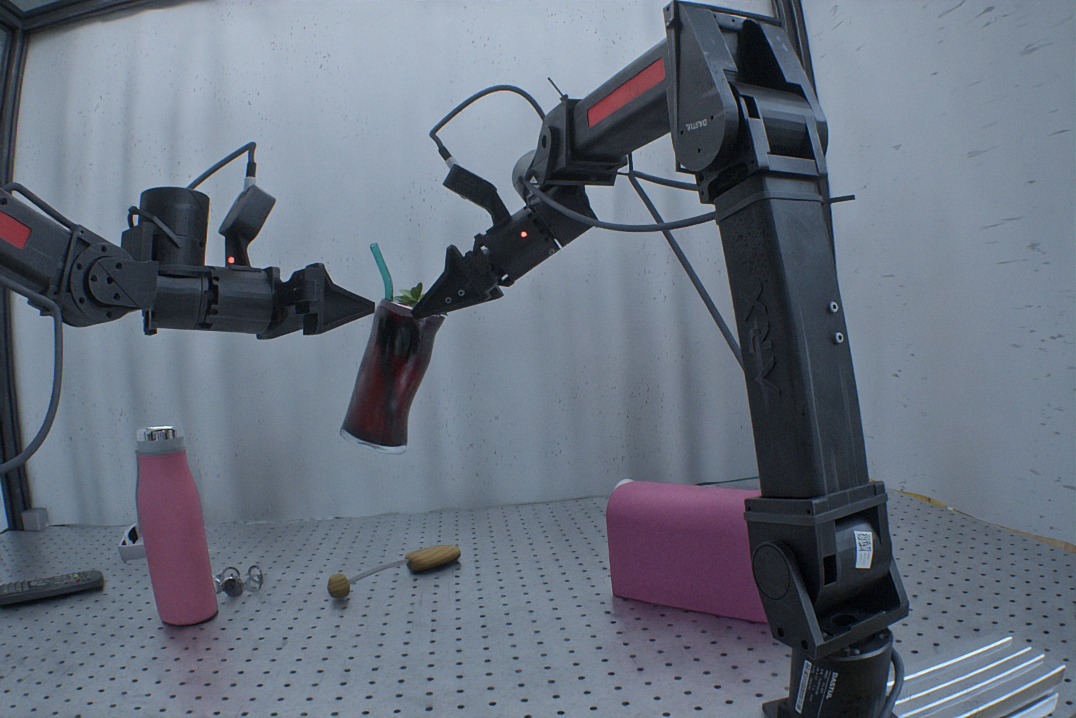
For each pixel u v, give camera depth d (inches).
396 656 22.73
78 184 39.36
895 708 13.73
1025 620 18.82
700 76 14.43
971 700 13.07
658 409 45.28
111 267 16.99
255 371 41.58
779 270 13.84
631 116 18.79
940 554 26.89
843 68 40.40
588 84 43.65
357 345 42.62
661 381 45.15
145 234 18.48
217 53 40.59
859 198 41.18
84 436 40.37
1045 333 25.78
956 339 32.70
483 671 21.42
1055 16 21.16
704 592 24.52
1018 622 18.84
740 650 21.29
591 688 19.83
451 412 43.49
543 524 38.93
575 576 30.06
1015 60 24.59
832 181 43.53
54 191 39.54
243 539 37.96
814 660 12.97
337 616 26.46
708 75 14.15
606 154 22.52
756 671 19.68
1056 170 23.76
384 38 41.84
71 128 39.09
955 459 33.05
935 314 34.56
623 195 44.20
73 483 40.80
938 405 34.78
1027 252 26.34
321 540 37.61
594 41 43.46
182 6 39.95
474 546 35.49
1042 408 26.20
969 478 31.60
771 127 14.25
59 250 15.90
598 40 43.51
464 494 43.63
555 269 43.86
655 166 44.36
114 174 40.04
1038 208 25.27
